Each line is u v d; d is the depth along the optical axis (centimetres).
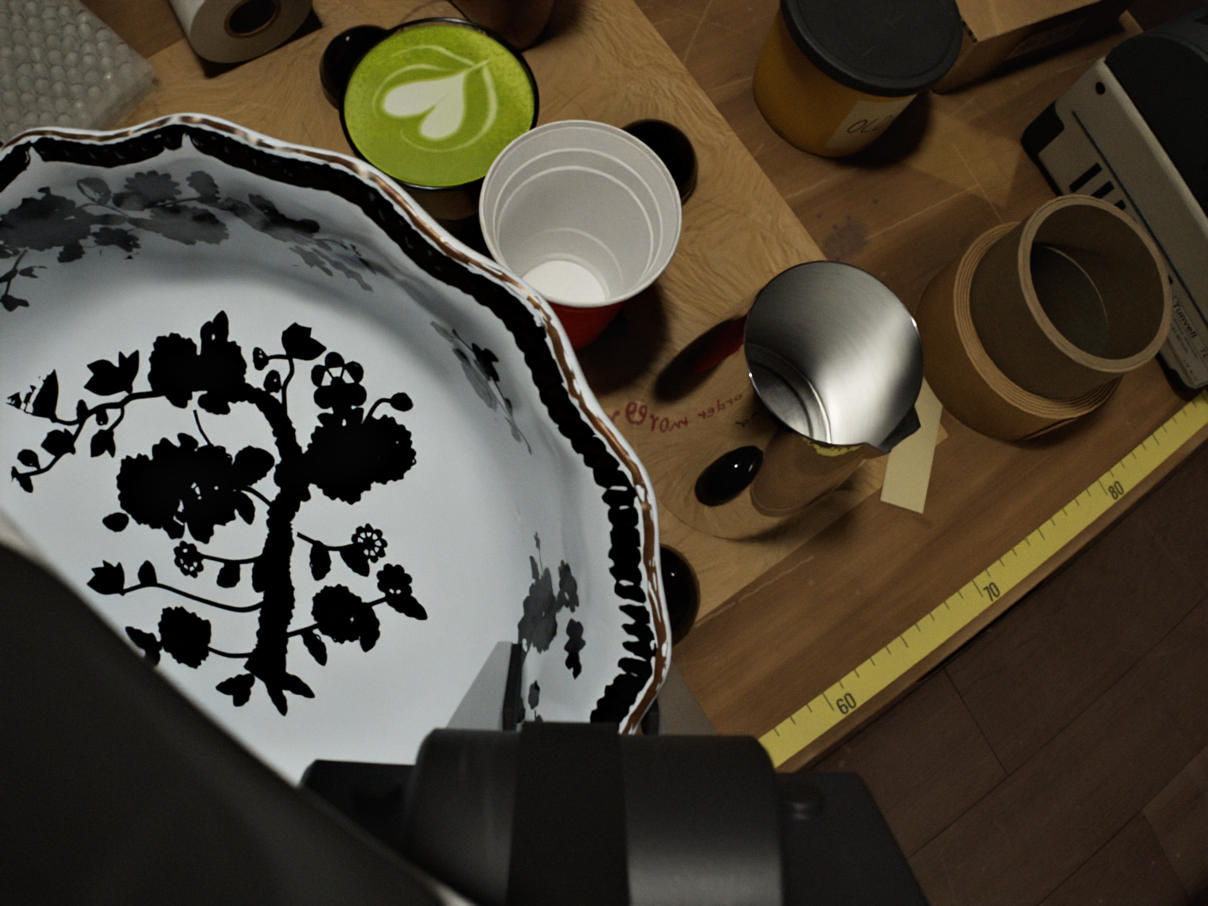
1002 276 44.1
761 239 51.5
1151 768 138.8
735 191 51.9
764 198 52.1
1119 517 146.3
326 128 49.4
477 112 41.2
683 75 52.9
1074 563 143.6
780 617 47.7
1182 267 48.4
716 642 47.0
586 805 9.1
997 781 135.1
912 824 132.2
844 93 46.6
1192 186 45.4
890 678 47.8
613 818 8.9
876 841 11.1
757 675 46.9
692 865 9.1
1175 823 137.6
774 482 39.0
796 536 48.5
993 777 135.2
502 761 9.9
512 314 17.2
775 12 54.8
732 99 53.1
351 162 17.1
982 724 136.5
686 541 47.7
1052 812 135.3
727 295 50.6
